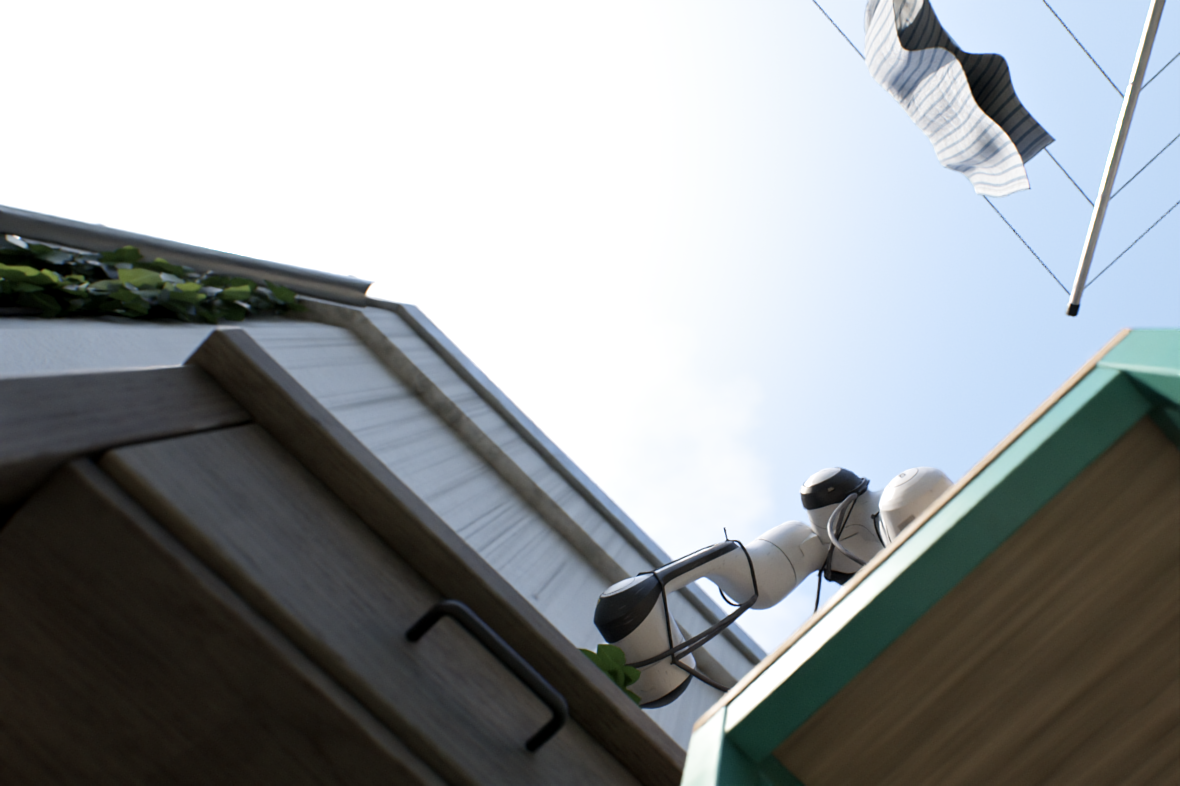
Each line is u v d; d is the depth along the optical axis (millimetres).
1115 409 439
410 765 415
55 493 389
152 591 397
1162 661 502
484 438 2018
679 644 925
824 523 1117
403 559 537
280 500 477
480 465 1980
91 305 1325
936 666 502
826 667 464
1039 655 501
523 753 480
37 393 392
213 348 514
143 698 406
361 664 429
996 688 505
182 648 402
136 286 1463
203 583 397
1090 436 442
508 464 2029
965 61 1057
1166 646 500
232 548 418
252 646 402
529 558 1816
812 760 513
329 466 526
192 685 405
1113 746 511
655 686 914
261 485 473
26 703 407
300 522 476
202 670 404
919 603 458
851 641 461
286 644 410
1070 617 497
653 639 913
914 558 455
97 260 1755
